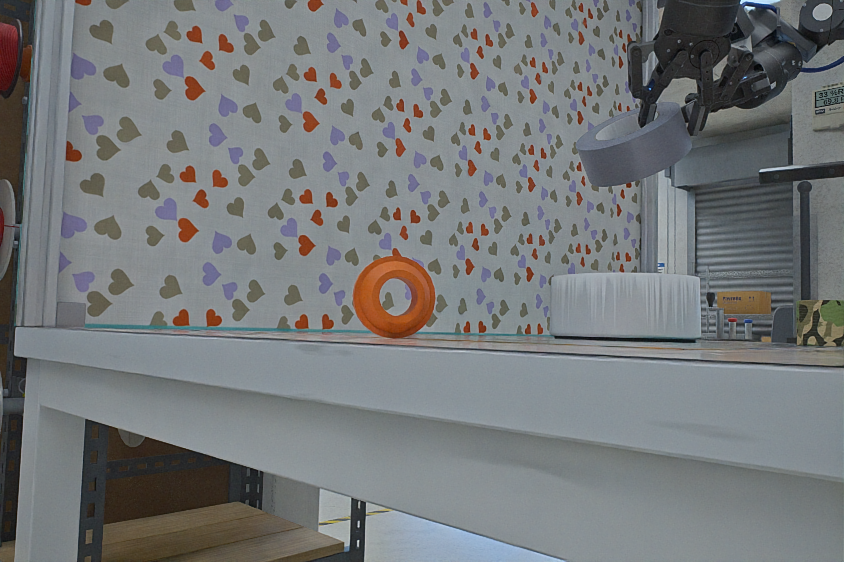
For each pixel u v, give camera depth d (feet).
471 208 4.130
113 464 4.727
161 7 2.788
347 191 3.445
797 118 6.272
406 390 0.998
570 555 0.828
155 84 2.761
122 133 2.668
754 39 3.200
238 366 1.326
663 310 2.513
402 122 3.739
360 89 3.531
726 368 0.682
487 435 0.929
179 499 5.341
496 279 4.289
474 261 4.142
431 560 8.635
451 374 0.938
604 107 5.256
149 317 2.712
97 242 2.596
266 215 3.120
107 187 2.626
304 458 1.214
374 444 1.087
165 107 2.786
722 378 0.684
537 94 4.633
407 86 3.779
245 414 1.359
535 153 4.600
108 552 4.100
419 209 3.824
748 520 0.689
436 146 3.920
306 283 3.246
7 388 4.260
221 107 2.963
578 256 4.949
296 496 5.799
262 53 3.129
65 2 2.418
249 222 3.055
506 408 0.869
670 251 25.300
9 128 4.588
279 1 3.204
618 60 5.454
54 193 2.376
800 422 0.632
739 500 0.697
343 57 3.448
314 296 3.270
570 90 4.940
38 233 2.336
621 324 2.514
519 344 1.312
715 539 0.711
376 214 3.580
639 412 0.743
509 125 4.413
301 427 1.226
